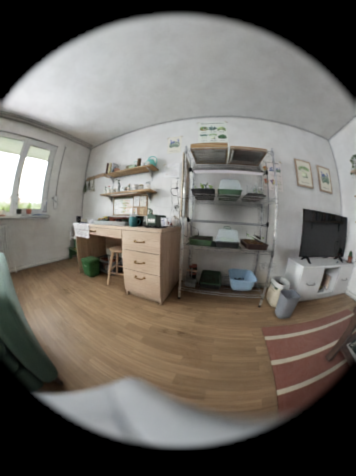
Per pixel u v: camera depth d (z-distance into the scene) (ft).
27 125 1.868
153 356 1.773
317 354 0.741
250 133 4.224
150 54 1.275
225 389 0.945
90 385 0.703
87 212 7.270
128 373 1.252
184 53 1.300
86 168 7.159
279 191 4.156
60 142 4.559
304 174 3.608
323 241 2.987
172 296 4.226
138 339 2.189
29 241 3.838
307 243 3.265
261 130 4.032
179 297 4.105
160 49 1.100
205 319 3.036
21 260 3.250
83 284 4.071
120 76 2.033
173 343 2.184
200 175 5.076
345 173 2.205
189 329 2.658
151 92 3.169
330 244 2.846
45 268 4.321
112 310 3.049
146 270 3.623
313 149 3.219
